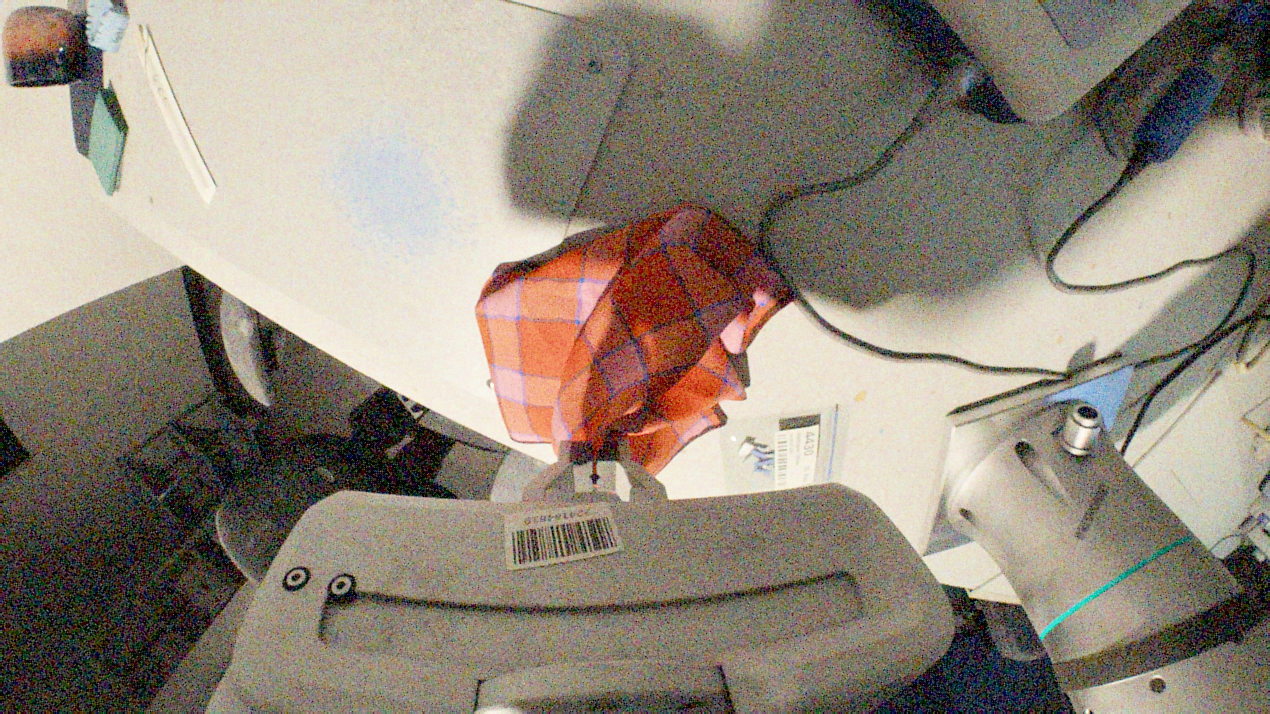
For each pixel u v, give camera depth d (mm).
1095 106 103
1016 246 152
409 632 64
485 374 235
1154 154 80
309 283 216
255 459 1761
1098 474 139
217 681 596
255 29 124
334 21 127
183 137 156
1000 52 81
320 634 56
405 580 75
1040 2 60
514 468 421
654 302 159
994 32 76
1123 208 123
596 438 148
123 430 953
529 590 79
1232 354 135
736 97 143
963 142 133
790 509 110
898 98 130
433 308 214
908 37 115
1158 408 179
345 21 127
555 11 129
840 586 85
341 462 405
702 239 166
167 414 1230
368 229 191
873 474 245
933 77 122
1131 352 163
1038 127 119
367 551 80
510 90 148
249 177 176
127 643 706
